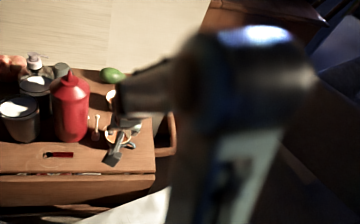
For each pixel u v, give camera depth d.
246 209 0.189
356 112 1.108
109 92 0.774
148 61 0.988
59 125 0.632
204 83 0.130
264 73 0.129
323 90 1.180
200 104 0.134
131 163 0.694
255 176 0.173
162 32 0.892
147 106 0.256
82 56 0.932
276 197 1.547
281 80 0.134
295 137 1.360
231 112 0.127
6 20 0.790
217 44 0.130
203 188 0.164
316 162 1.315
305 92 0.142
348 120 1.135
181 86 0.145
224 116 0.130
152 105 0.243
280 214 1.478
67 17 0.807
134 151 0.721
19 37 0.841
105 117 0.774
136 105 0.288
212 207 0.171
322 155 1.275
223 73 0.124
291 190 1.609
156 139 1.611
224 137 0.158
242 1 0.954
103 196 0.749
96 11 0.802
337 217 1.561
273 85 0.132
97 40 0.886
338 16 2.475
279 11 0.980
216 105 0.128
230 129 0.138
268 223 1.422
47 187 0.655
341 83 1.283
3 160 0.615
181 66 0.144
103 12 0.808
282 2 1.055
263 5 0.980
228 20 0.971
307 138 1.307
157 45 0.933
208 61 0.128
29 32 0.831
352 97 1.396
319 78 1.203
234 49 0.126
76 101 0.566
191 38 0.143
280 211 1.491
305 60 0.142
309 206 1.563
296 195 1.593
